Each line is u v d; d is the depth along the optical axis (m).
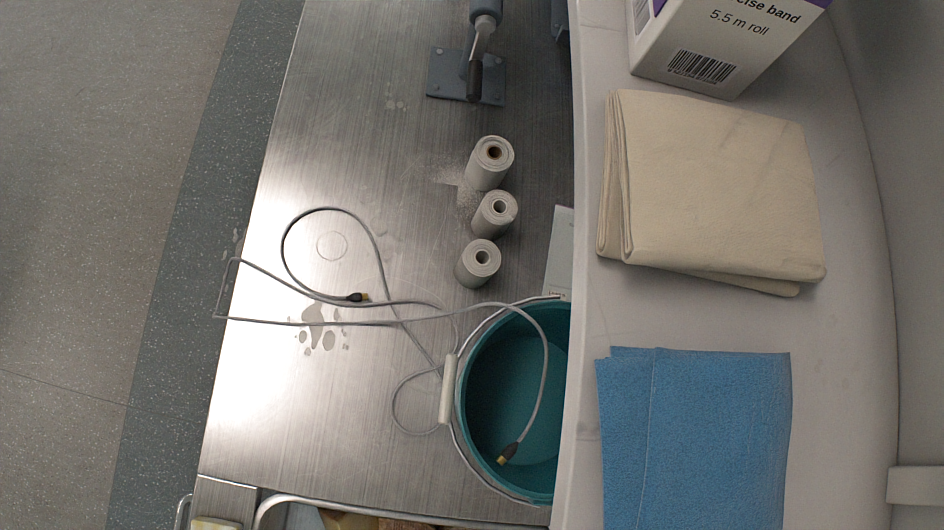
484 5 0.633
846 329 0.261
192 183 1.771
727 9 0.244
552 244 0.731
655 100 0.278
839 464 0.234
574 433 0.255
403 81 0.827
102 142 1.841
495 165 0.695
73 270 1.682
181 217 1.731
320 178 0.776
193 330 1.606
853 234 0.282
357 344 0.696
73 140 1.851
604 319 0.273
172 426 1.510
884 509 0.219
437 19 0.868
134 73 1.938
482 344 0.539
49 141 1.855
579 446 0.252
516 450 0.537
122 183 1.782
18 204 1.773
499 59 0.822
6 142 1.865
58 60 1.985
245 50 1.947
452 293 0.714
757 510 0.212
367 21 0.870
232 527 0.593
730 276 0.263
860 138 0.306
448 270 0.725
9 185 1.801
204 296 1.641
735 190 0.255
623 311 0.274
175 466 1.470
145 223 1.729
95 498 1.435
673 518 0.217
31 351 1.592
